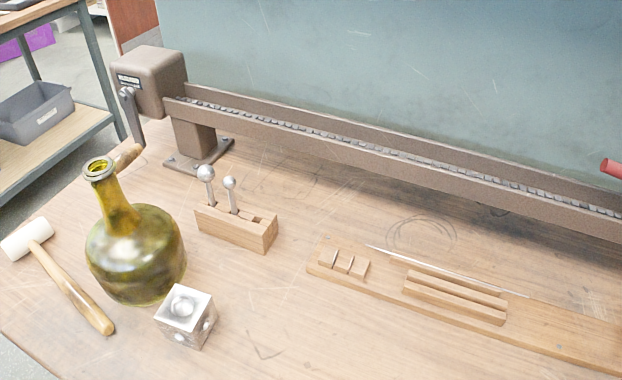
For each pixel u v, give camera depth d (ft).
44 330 1.583
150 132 2.740
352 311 1.694
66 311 1.661
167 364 1.500
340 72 2.314
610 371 1.392
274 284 1.801
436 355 1.531
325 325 1.644
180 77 2.286
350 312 1.691
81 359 1.495
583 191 1.659
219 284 1.798
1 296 1.699
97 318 1.564
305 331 1.623
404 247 1.964
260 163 2.472
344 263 1.780
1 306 1.658
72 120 6.535
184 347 1.559
